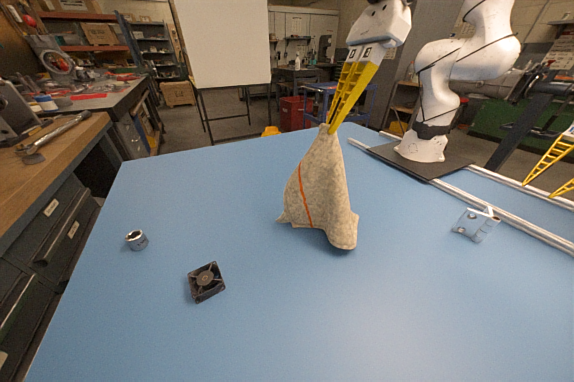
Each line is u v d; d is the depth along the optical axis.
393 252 0.451
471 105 3.424
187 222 0.539
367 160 0.827
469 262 0.427
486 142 2.912
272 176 0.731
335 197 0.397
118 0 5.475
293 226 0.515
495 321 0.335
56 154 0.637
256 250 0.460
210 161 0.838
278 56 5.032
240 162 0.827
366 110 3.352
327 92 1.903
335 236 0.420
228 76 2.188
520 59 2.803
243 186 0.680
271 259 0.440
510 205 0.580
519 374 0.280
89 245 0.479
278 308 0.356
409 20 0.252
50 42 1.937
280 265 0.427
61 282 0.583
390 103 2.930
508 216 0.515
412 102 3.130
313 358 0.298
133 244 0.449
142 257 0.449
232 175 0.741
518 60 2.822
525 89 1.313
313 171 0.399
